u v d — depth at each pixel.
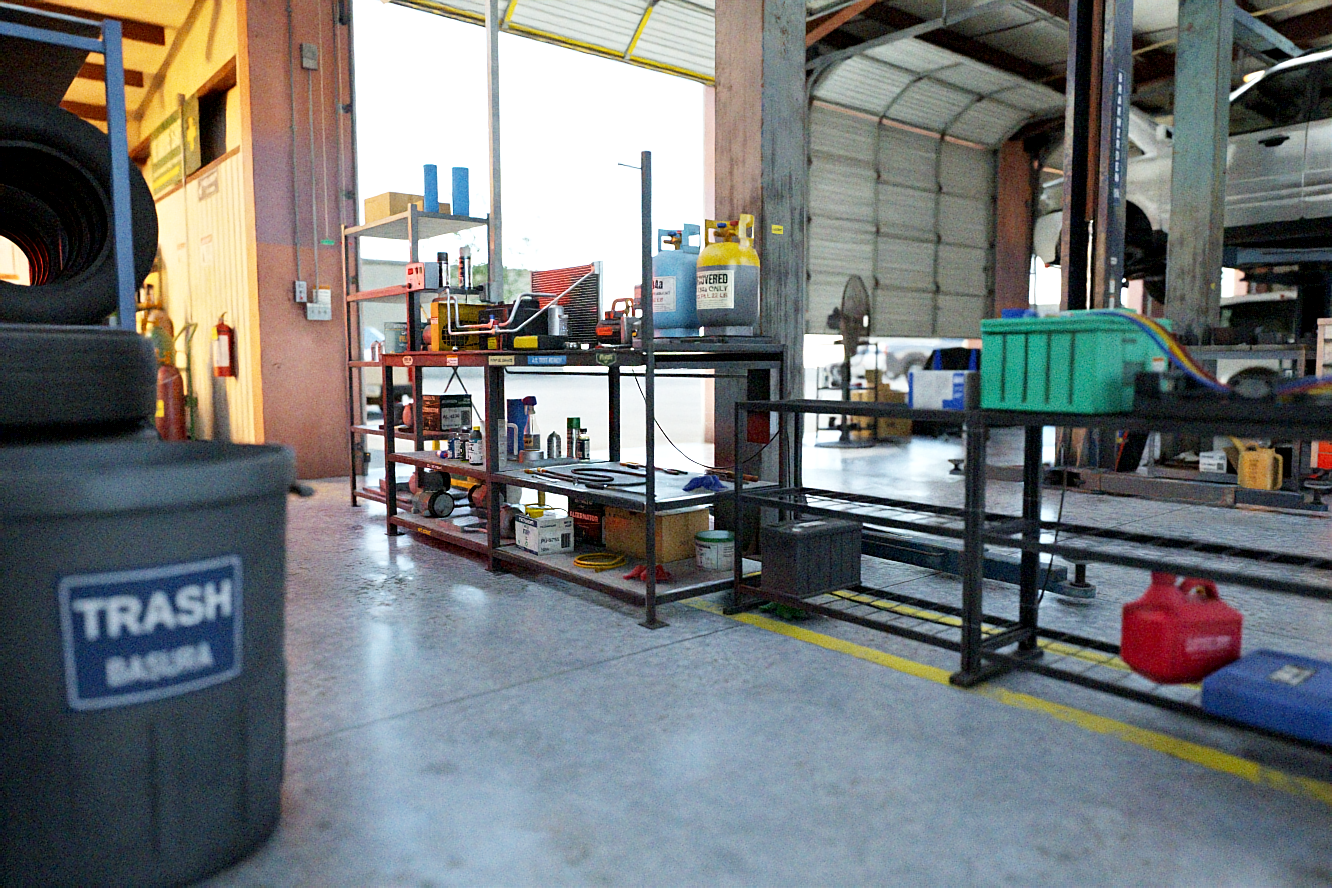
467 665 2.585
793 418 4.041
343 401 6.786
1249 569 3.733
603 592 3.127
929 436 10.207
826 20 8.694
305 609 3.173
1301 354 5.849
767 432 3.387
